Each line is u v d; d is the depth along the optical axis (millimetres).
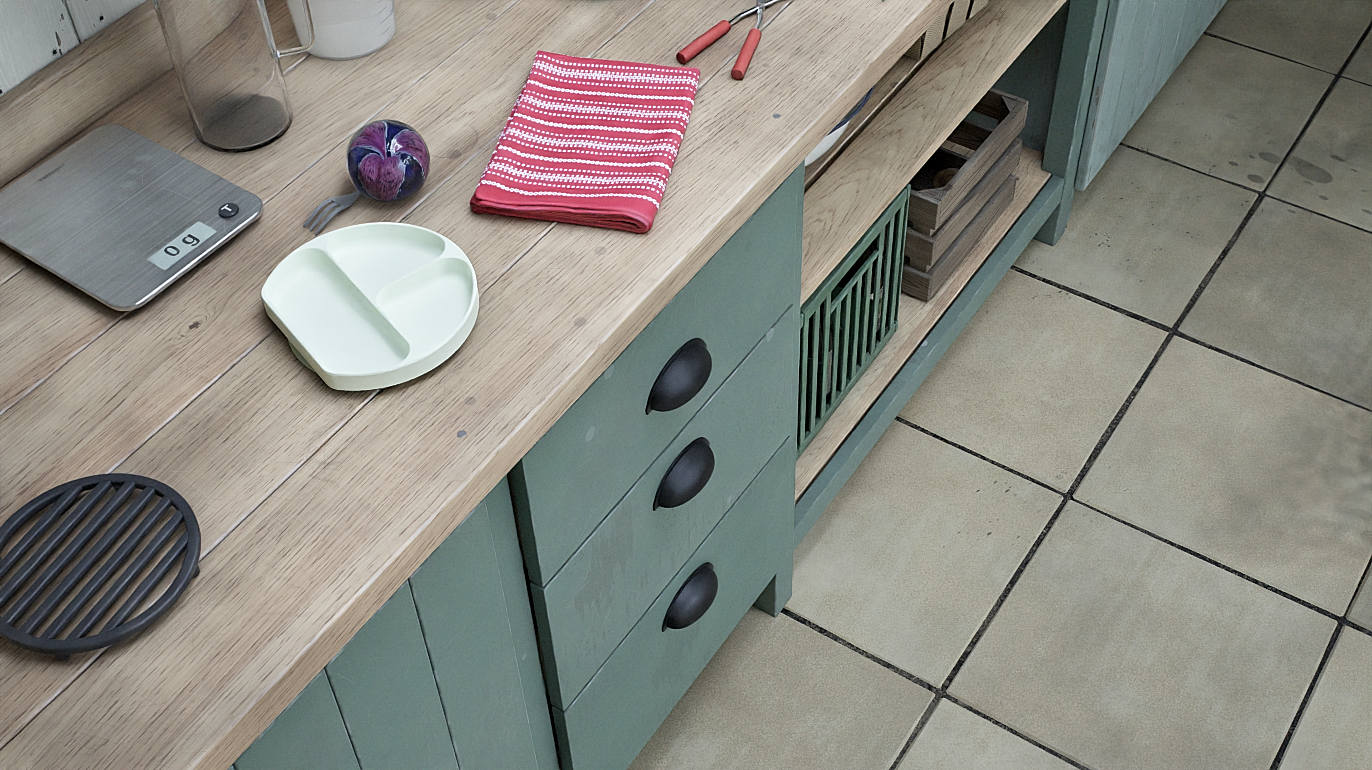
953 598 2224
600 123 1506
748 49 1575
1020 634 2180
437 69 1591
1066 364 2516
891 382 2316
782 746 2076
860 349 2264
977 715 2100
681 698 2130
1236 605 2201
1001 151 2399
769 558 2025
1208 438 2404
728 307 1600
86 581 1178
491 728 1523
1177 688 2115
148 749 1081
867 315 2220
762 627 2201
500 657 1478
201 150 1516
